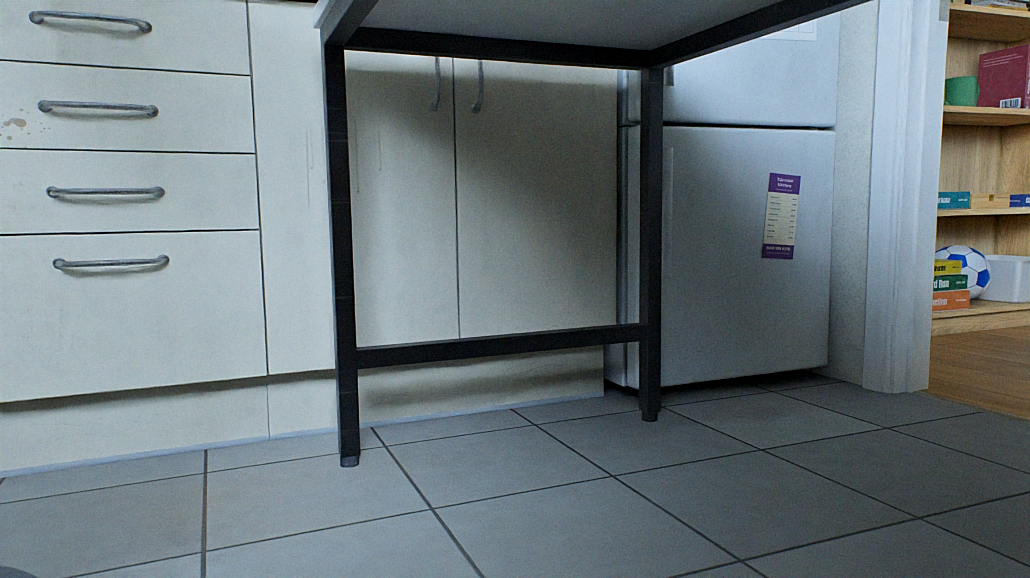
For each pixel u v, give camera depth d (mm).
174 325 1340
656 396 1572
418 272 1511
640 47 1456
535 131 1583
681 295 1704
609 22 1255
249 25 1342
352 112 1428
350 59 1417
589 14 1200
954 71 2843
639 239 1646
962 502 1141
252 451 1424
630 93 1637
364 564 964
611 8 1167
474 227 1550
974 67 2883
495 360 1670
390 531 1060
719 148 1705
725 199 1726
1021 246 2934
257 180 1391
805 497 1163
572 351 1747
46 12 1186
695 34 1343
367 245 1464
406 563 964
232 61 1336
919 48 1705
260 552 1004
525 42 1376
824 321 1887
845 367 1914
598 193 1659
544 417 1619
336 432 1535
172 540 1047
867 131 1812
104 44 1256
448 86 1498
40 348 1263
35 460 1333
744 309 1781
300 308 1425
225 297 1370
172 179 1316
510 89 1551
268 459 1376
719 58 1681
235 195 1359
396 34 1281
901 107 1713
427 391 1613
